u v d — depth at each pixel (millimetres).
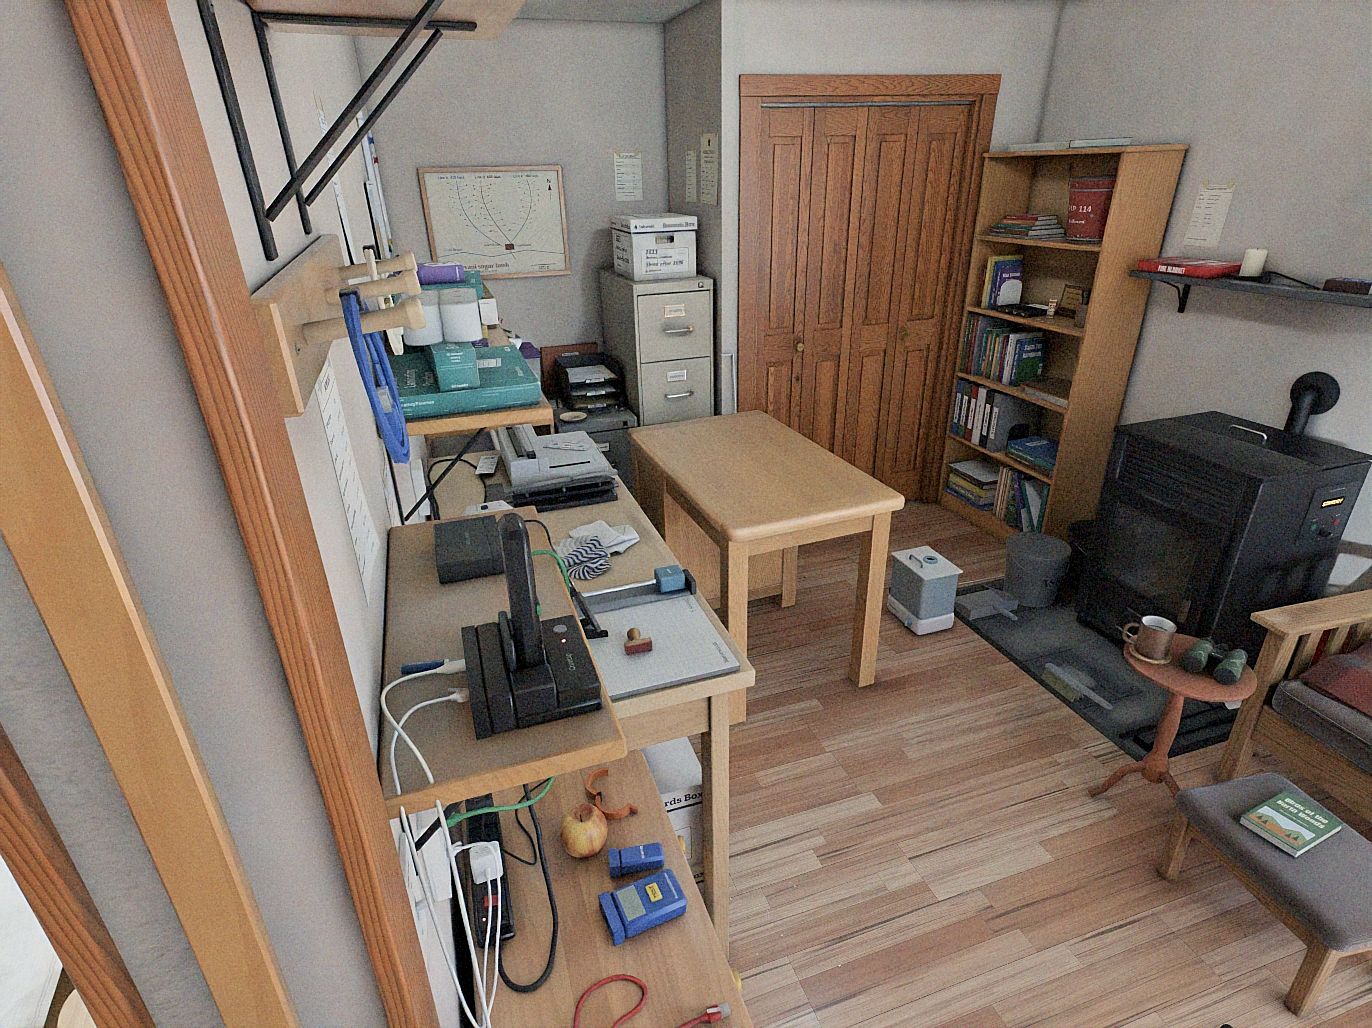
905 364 3910
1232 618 2565
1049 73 3477
